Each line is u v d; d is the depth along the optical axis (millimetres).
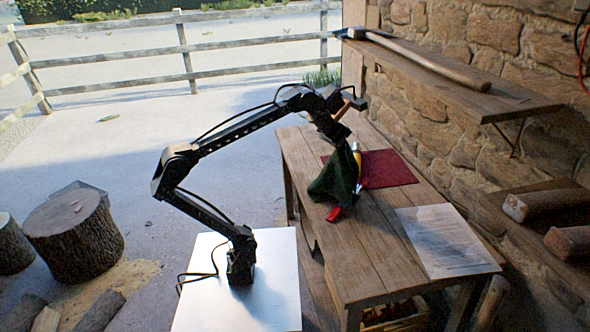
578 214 622
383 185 1245
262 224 2245
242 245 1055
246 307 1051
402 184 1246
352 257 962
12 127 3877
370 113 1763
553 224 603
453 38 1045
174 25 9723
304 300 1733
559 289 797
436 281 883
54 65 3898
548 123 772
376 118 1717
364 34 1282
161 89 4784
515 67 833
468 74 814
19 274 1960
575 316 763
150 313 1706
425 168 1337
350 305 844
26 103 3664
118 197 2580
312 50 6326
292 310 1034
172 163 805
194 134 3462
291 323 997
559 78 726
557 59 713
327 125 987
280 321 1005
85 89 4119
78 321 1677
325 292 1542
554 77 737
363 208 1145
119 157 3122
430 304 1460
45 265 2013
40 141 3499
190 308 1056
